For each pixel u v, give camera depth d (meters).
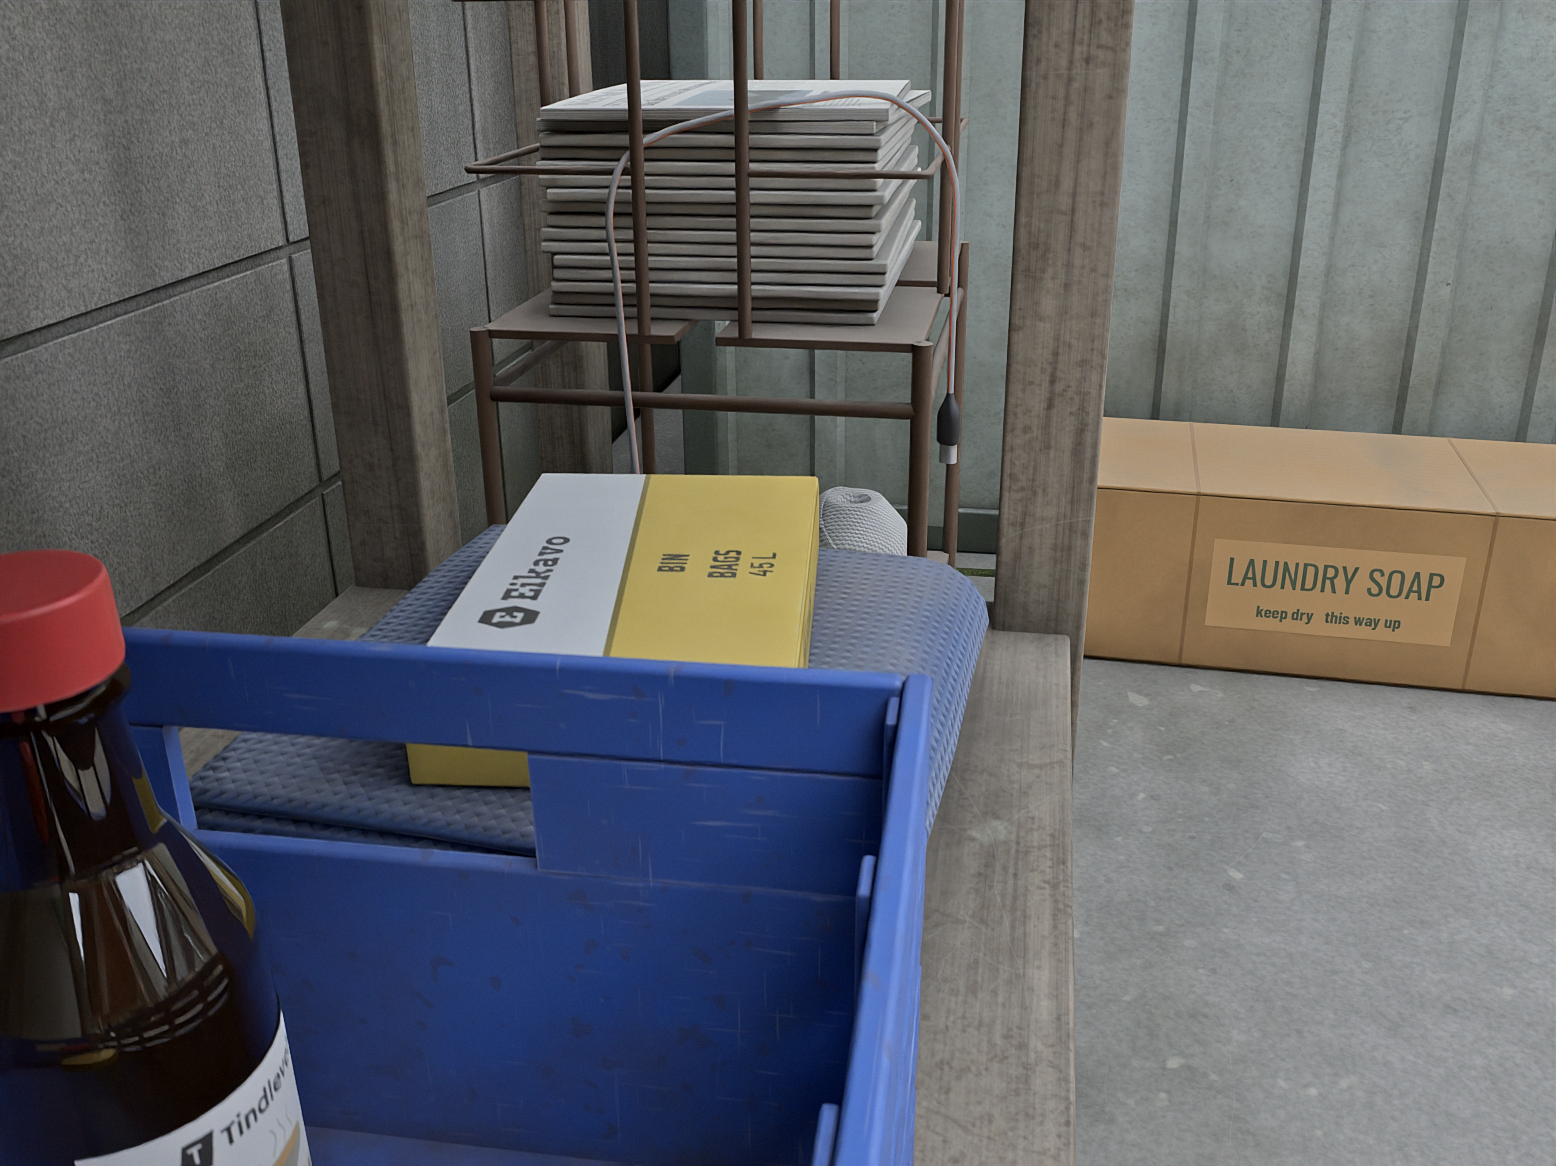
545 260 1.185
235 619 1.060
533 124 1.142
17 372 0.810
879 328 0.825
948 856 0.497
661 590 0.485
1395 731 1.185
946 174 0.888
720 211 0.821
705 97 0.861
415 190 0.671
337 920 0.342
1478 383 1.408
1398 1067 0.814
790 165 0.801
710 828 0.315
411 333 0.677
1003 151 1.407
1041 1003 0.424
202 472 1.003
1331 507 1.210
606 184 0.822
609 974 0.336
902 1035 0.228
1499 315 1.379
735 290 0.832
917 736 0.273
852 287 0.823
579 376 1.219
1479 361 1.399
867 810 0.308
